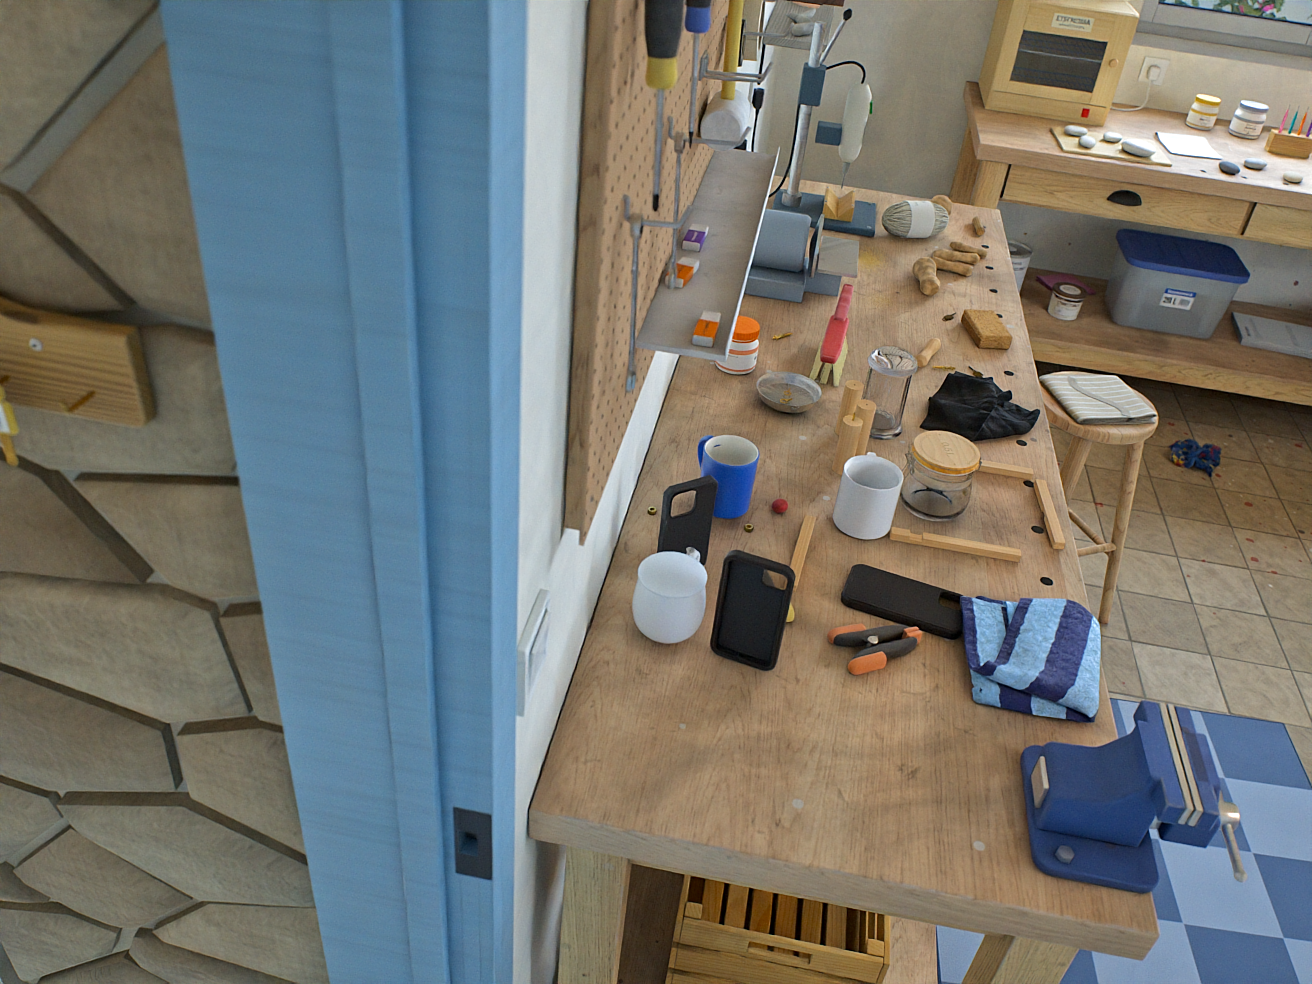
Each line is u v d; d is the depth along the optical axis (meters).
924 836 1.137
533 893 1.283
